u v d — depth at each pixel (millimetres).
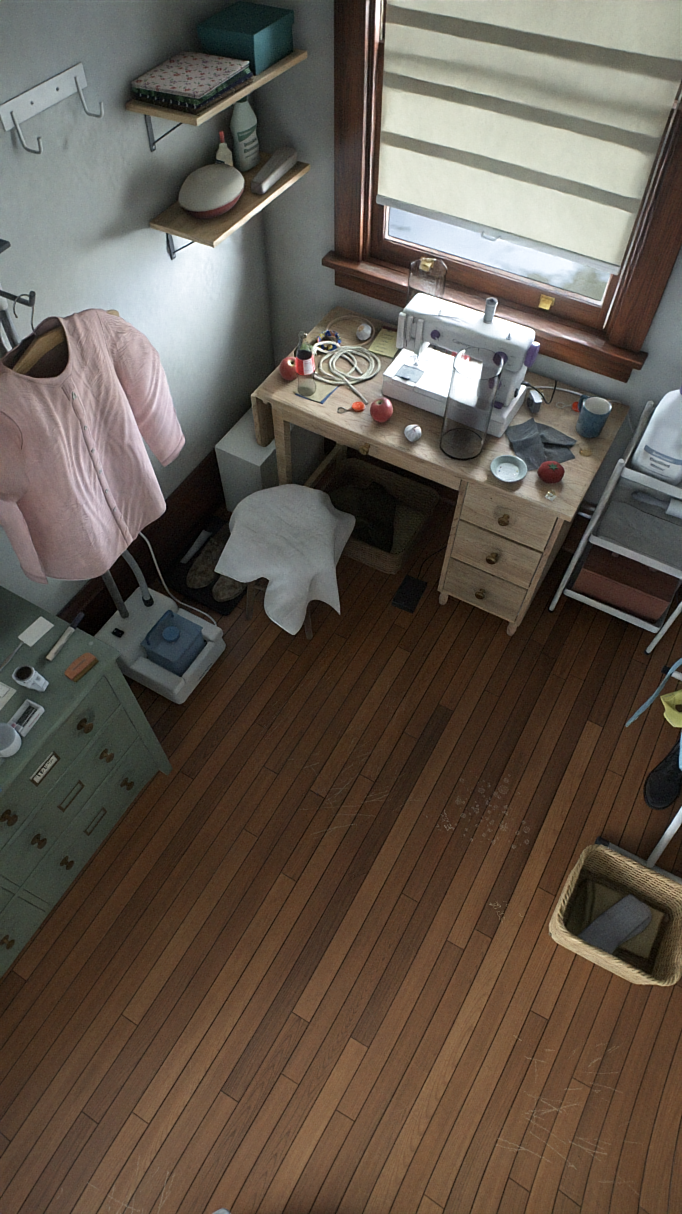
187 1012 2000
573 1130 1825
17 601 1811
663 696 2520
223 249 2356
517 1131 1826
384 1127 1839
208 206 1940
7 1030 1969
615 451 2440
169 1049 1948
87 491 1704
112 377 1637
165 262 2141
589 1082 1885
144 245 2033
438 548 2891
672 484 2049
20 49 1445
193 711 2508
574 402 2242
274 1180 1775
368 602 2751
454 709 2502
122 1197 1761
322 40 1906
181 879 2202
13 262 1676
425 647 2639
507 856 2229
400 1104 1868
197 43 1848
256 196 2071
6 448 1487
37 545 1744
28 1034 1964
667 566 2254
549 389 2289
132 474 1838
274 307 2749
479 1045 1945
